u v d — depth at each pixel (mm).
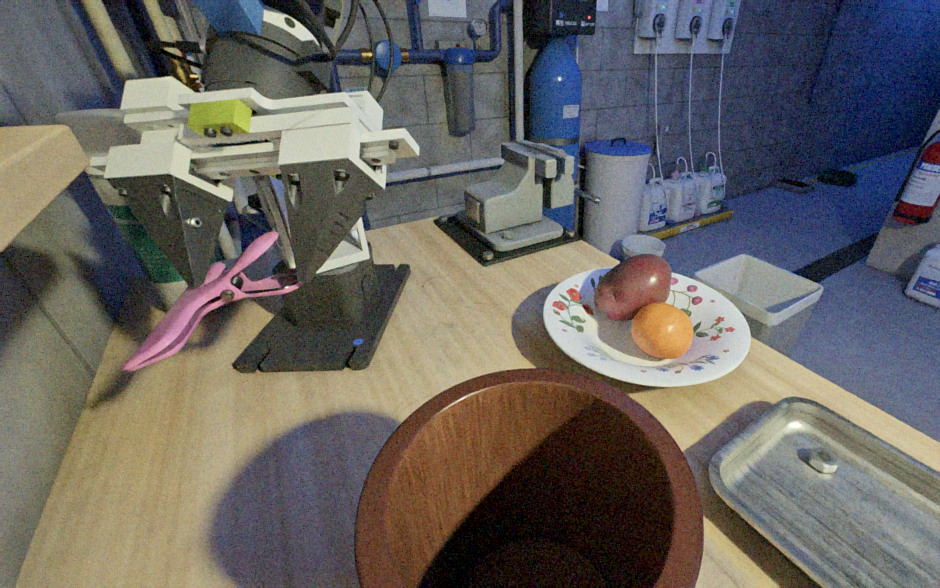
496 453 213
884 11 3621
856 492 306
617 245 2449
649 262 432
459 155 2028
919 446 346
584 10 1758
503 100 2032
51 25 603
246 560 262
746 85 3017
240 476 312
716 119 2993
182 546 270
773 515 290
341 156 223
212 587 250
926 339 1874
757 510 293
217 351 434
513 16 1777
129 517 286
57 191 176
